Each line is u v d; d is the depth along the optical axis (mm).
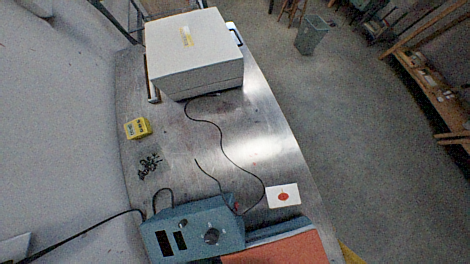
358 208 1015
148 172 326
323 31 1054
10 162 144
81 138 249
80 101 266
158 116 364
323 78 1308
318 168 1098
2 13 189
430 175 1065
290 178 323
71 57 260
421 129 1176
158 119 362
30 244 138
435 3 971
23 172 150
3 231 129
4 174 138
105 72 365
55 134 201
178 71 255
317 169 1096
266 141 345
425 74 1131
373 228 971
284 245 207
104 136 311
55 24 244
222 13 1574
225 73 302
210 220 213
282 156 336
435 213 983
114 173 305
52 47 226
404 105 1240
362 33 1496
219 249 202
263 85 385
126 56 422
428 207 997
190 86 316
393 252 917
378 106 1234
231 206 229
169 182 322
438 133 1165
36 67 195
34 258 121
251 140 346
